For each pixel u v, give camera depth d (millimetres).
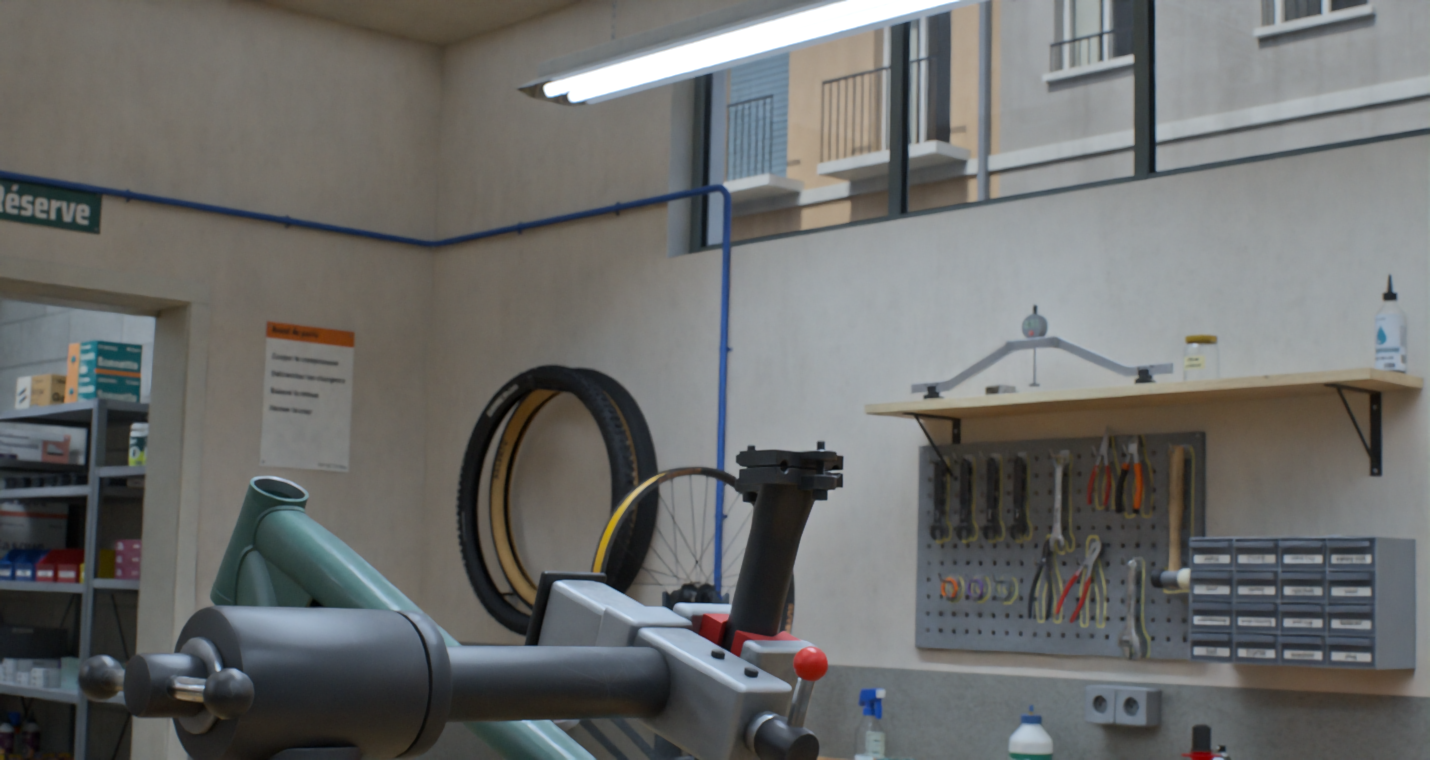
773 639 1194
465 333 5919
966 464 4381
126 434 7549
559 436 5532
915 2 3908
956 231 4513
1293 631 3615
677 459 5153
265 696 953
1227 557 3734
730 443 5009
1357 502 3701
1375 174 3736
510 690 1076
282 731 965
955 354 4481
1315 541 3587
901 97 4800
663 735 1155
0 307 8643
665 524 5164
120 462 7567
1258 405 3882
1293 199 3865
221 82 5624
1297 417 3814
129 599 7405
